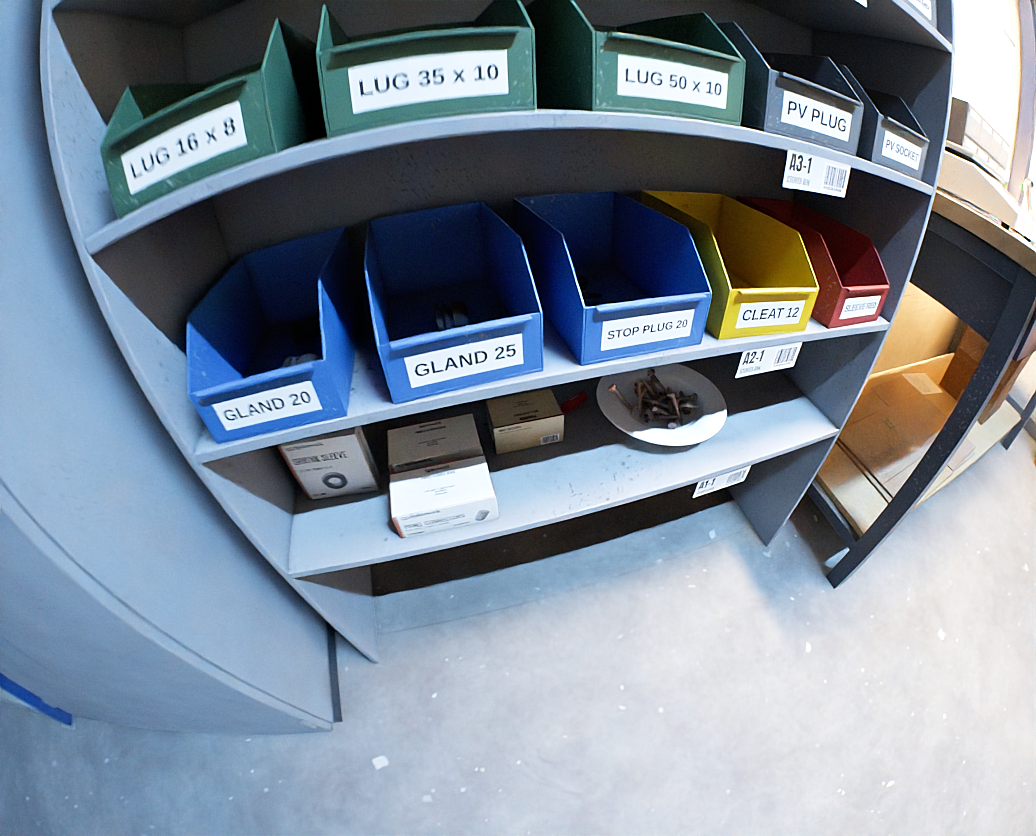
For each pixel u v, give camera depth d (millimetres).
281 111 223
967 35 391
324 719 630
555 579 961
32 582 192
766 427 706
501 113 247
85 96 129
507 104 246
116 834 316
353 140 231
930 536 930
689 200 573
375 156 462
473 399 413
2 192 108
